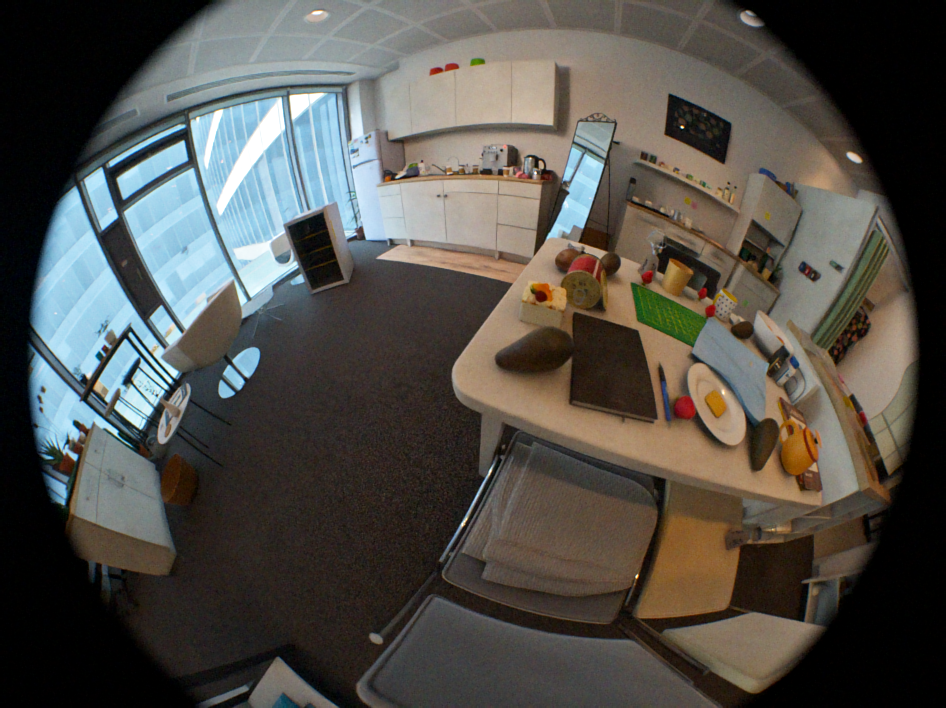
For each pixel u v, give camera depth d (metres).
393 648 0.086
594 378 0.304
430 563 0.628
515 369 0.318
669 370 0.325
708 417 0.243
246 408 1.039
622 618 0.355
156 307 0.655
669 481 0.421
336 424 1.033
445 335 1.472
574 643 0.131
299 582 0.451
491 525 0.394
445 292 1.826
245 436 0.903
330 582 0.498
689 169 0.924
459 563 0.347
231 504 0.594
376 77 1.239
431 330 1.507
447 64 0.888
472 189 1.754
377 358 1.344
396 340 1.449
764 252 0.802
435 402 1.139
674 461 0.215
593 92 0.850
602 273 0.393
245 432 0.921
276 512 0.659
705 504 0.331
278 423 0.999
